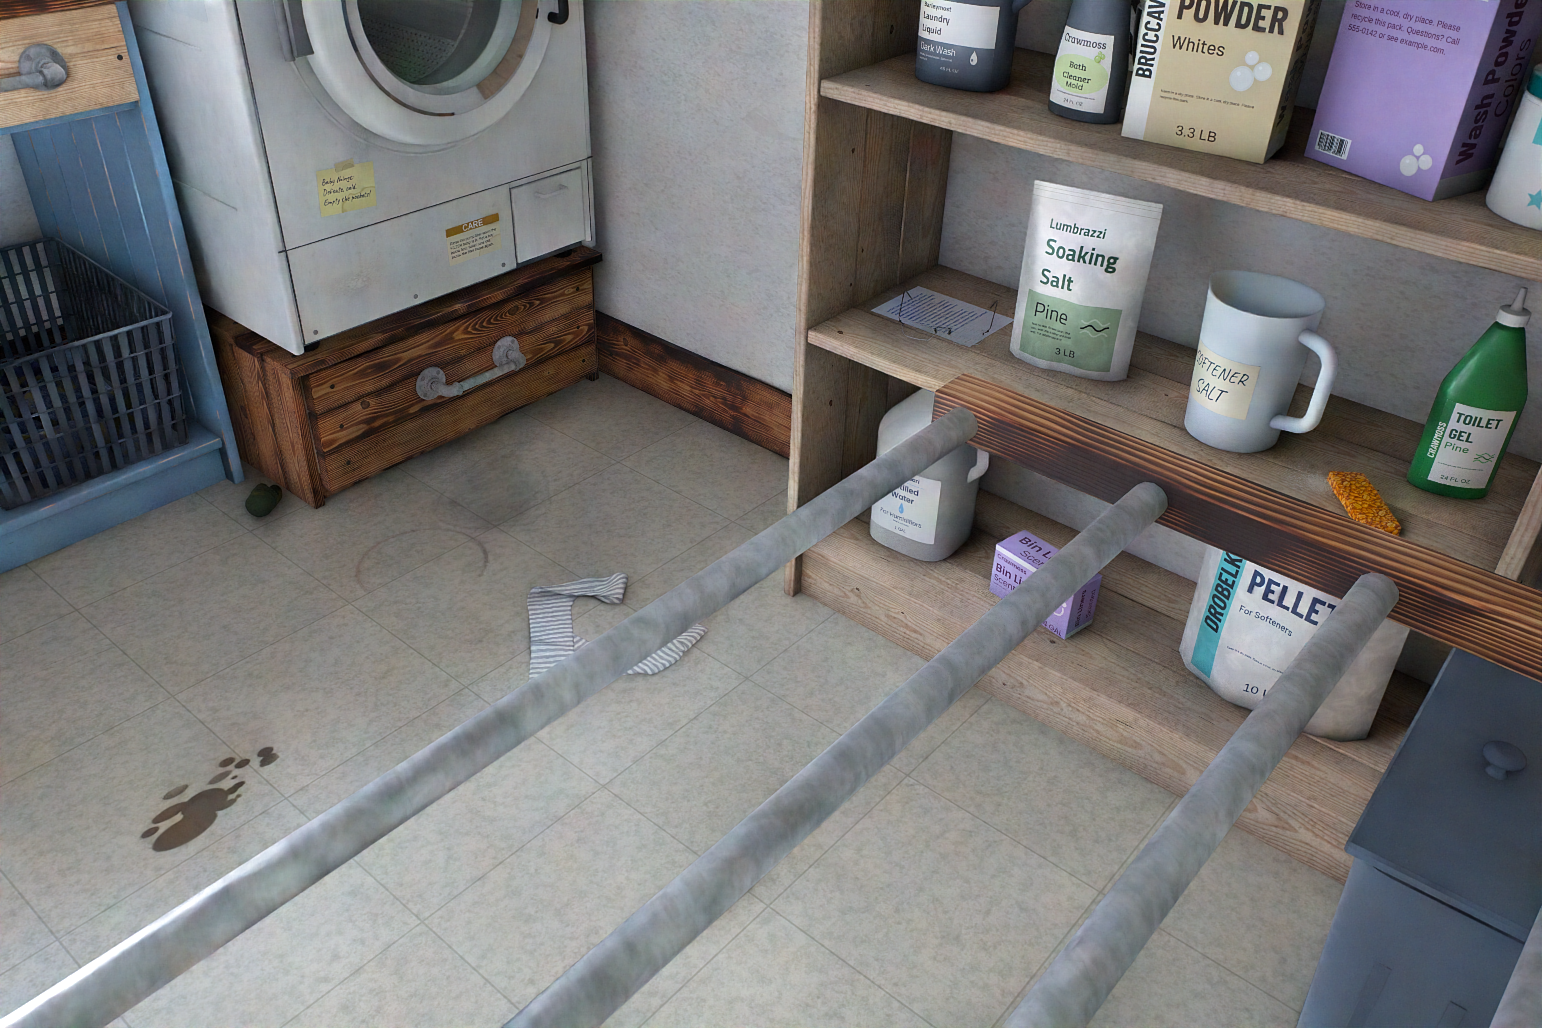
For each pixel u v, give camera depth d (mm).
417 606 2082
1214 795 427
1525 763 1009
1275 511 568
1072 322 1702
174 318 2232
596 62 2411
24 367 2014
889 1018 1470
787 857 1664
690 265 2471
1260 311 1599
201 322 2192
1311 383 1742
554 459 2475
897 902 1608
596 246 2637
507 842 1673
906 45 1769
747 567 532
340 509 2312
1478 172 1330
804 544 557
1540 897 925
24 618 2032
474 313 2388
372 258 2158
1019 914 1598
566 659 477
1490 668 1137
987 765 1813
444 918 1570
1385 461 1577
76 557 2170
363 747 1811
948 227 2032
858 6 1654
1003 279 2004
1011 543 1912
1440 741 1057
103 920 1557
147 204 2109
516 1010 1467
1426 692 1791
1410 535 1443
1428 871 941
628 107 2404
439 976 1502
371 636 2016
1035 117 1534
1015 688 1895
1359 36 1337
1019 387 1717
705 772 1787
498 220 2335
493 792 1746
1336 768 1660
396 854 1652
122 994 360
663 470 2452
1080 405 1679
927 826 1715
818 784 427
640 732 1850
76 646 1979
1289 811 1657
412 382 2338
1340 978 1038
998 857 1673
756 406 2492
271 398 2234
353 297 2159
